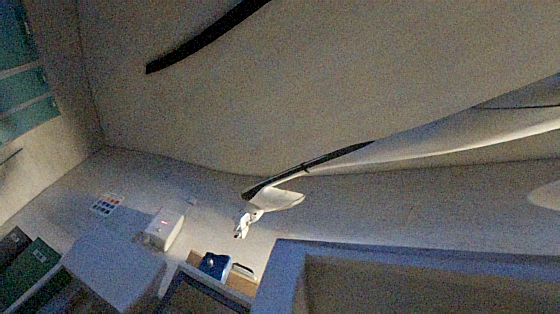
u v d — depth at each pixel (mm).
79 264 947
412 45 1123
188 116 1685
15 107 1436
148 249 1506
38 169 2466
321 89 1231
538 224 1050
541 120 512
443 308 299
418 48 1123
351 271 306
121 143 2858
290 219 1235
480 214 1099
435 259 259
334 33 1151
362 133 1279
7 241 1643
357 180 1340
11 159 2105
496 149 1234
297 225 1195
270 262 301
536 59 1101
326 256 284
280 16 1181
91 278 871
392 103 1205
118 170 2475
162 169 2206
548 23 1066
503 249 1003
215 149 1720
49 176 2660
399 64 1149
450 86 1156
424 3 1081
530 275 240
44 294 1290
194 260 1181
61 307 1252
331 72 1198
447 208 1135
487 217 1088
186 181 1916
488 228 1058
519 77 1124
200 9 1298
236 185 1624
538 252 989
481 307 285
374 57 1152
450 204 1146
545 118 511
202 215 1531
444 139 542
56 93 2027
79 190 2414
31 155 2280
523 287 243
